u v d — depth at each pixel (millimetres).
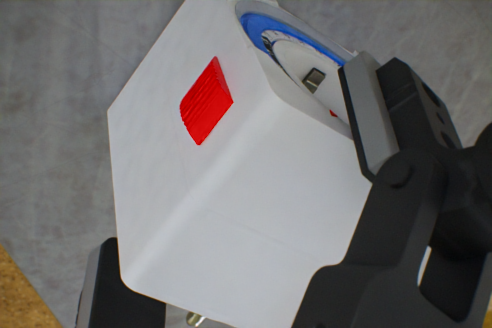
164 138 166
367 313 104
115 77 207
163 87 181
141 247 152
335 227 154
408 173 117
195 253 151
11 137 212
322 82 200
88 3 193
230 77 151
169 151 161
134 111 190
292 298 165
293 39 195
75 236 238
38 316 1482
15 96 205
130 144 183
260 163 140
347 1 208
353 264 115
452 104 237
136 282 153
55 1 191
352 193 150
